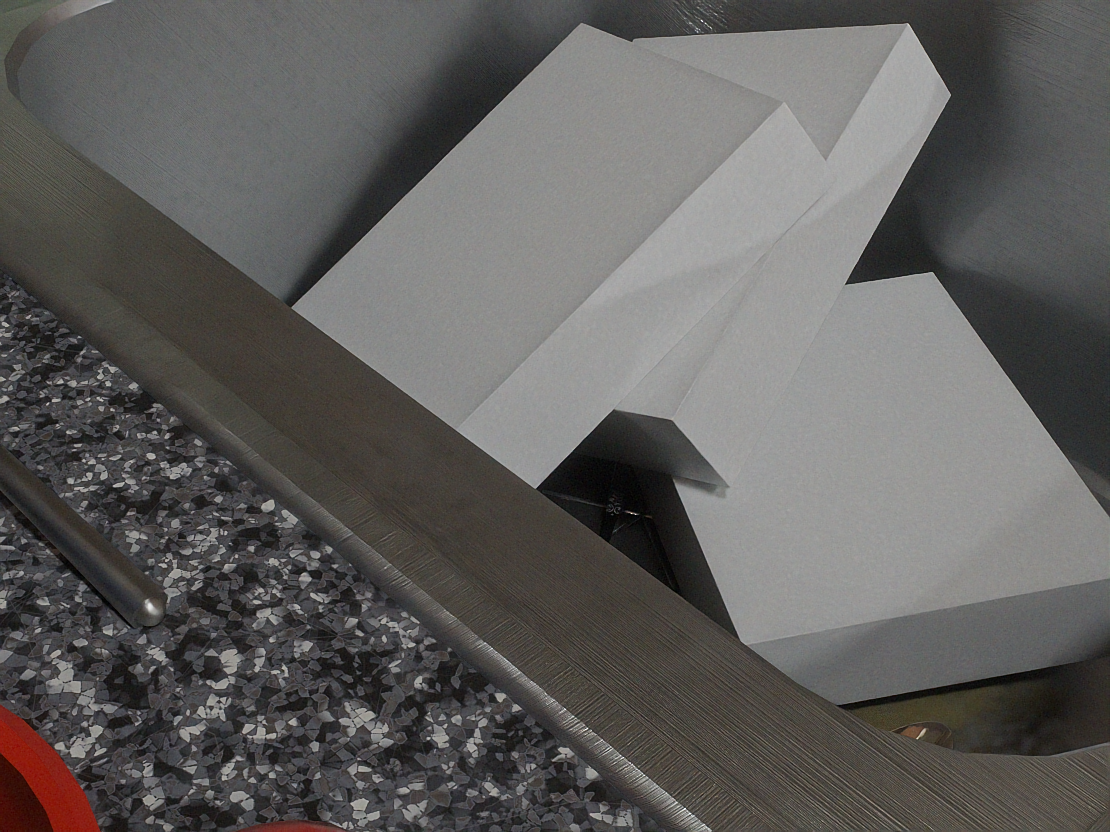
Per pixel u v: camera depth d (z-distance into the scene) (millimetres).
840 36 597
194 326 379
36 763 171
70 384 365
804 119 579
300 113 585
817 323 567
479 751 295
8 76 462
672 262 528
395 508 337
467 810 285
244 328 379
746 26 685
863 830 283
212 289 390
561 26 666
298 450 348
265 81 566
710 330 538
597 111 586
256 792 285
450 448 352
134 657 306
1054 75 594
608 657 310
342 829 189
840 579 526
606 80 596
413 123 629
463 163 618
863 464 569
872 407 593
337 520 333
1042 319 638
